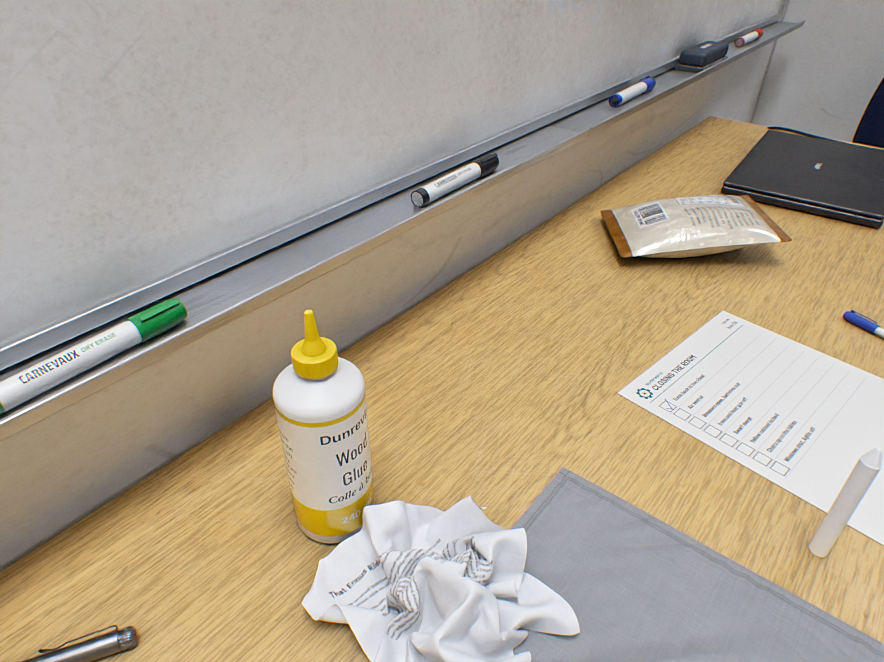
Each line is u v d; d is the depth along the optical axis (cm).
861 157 107.7
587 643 39.8
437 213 60.3
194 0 40.5
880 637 40.2
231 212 48.8
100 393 47.3
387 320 73.2
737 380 61.4
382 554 41.5
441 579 36.5
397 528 43.9
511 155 73.0
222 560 44.7
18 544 46.7
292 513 48.1
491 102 70.8
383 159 60.2
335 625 40.8
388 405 58.4
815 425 56.2
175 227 45.5
